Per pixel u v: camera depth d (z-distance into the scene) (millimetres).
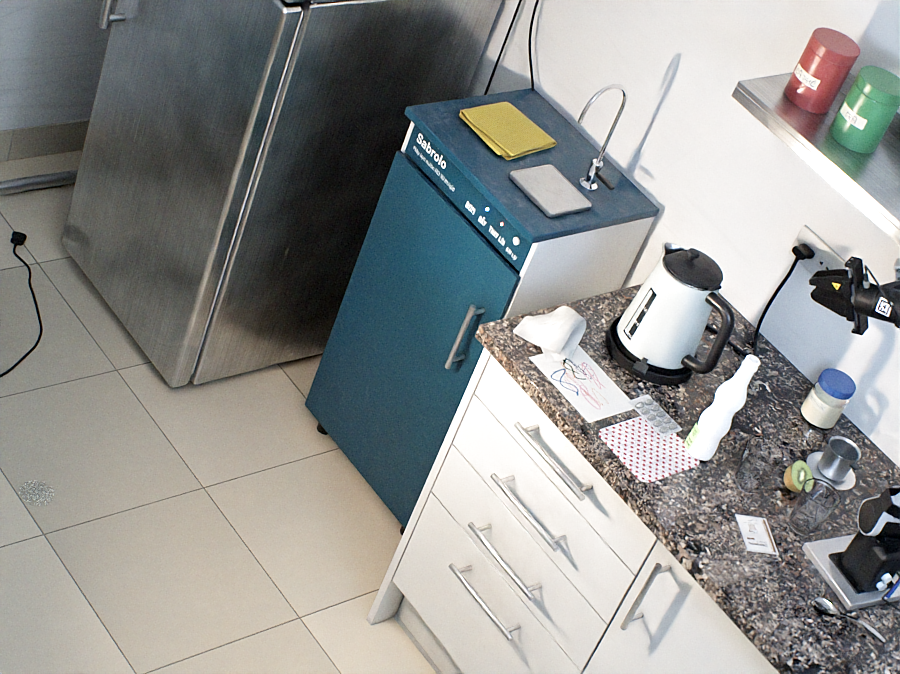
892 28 3240
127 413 4130
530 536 3408
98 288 4344
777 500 3223
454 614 3637
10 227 4500
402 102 3972
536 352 3330
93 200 4280
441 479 3584
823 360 3507
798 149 3174
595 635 3320
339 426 4151
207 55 3791
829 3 3334
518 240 3576
